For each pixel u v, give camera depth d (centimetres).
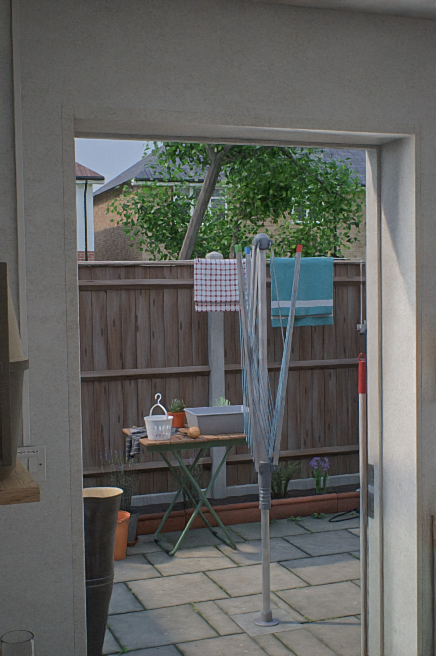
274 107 233.8
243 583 488.5
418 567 254.8
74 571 220.5
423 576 255.5
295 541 566.2
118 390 624.3
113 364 622.0
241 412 545.2
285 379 424.0
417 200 249.7
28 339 214.4
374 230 268.3
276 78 233.7
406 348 256.0
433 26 249.3
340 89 240.2
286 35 234.1
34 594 217.5
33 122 212.7
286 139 253.1
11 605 215.7
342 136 249.4
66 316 217.3
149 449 523.2
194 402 643.4
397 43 245.6
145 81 221.7
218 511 604.9
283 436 669.2
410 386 254.7
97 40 217.2
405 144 253.1
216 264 608.6
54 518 218.4
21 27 210.9
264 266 422.4
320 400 678.7
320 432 679.8
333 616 437.9
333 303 679.2
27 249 213.5
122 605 457.8
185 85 225.3
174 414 568.7
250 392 418.5
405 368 256.8
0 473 103.5
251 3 230.4
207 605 455.3
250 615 441.1
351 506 640.4
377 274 267.6
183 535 536.3
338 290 679.6
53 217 215.3
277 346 664.0
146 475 633.6
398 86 246.2
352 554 537.7
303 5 234.6
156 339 632.0
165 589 480.6
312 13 236.4
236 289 614.2
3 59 209.7
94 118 217.6
